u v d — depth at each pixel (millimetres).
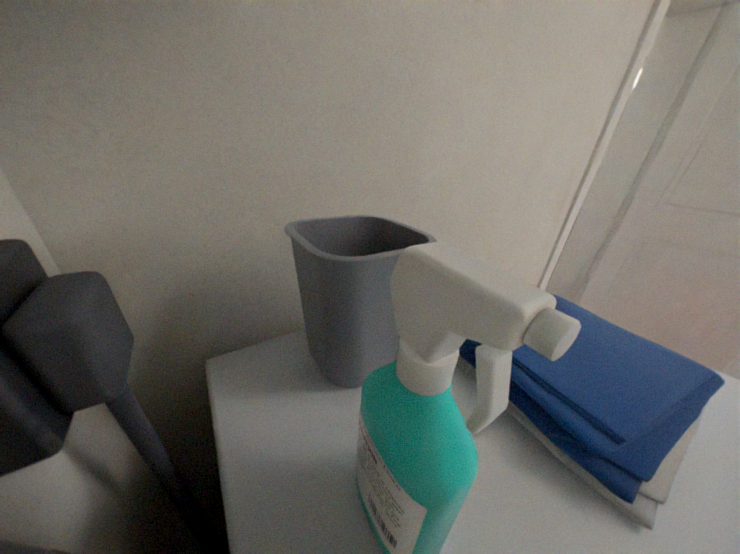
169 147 300
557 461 279
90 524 233
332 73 365
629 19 748
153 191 308
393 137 464
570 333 79
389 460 156
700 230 1415
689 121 1372
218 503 599
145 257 330
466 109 535
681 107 1385
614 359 358
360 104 406
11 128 234
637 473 243
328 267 245
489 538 219
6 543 69
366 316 281
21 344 146
